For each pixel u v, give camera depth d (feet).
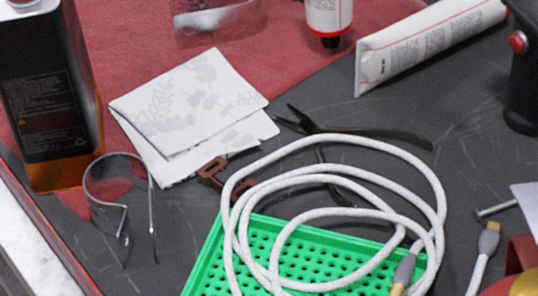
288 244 2.882
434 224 2.784
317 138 3.044
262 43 3.383
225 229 2.850
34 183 3.125
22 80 2.846
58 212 3.104
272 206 2.973
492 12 3.162
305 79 3.254
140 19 3.565
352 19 3.232
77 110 2.930
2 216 3.286
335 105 3.165
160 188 3.089
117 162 3.046
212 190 3.048
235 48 3.392
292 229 2.795
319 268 2.768
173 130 3.191
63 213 3.098
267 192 2.910
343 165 3.018
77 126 2.970
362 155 3.028
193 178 3.089
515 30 2.821
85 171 3.000
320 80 3.240
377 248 2.732
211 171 3.037
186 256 2.919
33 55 2.789
